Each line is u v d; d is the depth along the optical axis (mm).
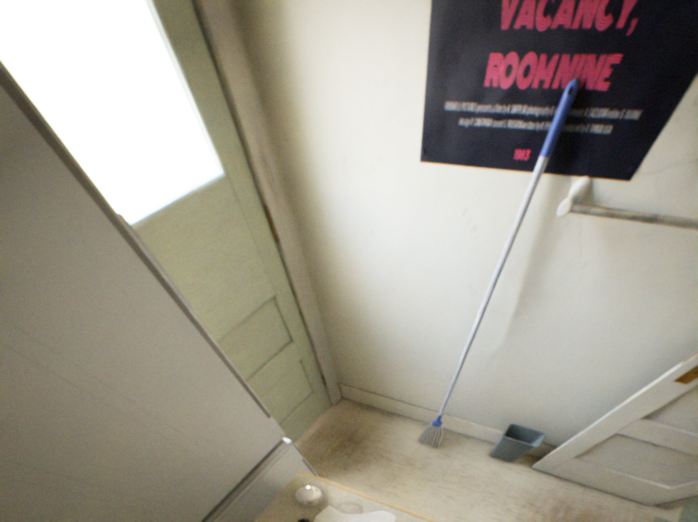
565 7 463
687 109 505
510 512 1562
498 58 530
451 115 615
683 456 1127
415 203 785
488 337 1085
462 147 653
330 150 751
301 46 608
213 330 948
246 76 654
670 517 1510
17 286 261
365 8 536
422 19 524
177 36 554
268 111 726
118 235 296
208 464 591
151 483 502
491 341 1096
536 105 561
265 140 753
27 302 271
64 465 375
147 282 337
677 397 911
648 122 531
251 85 669
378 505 662
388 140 690
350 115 676
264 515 666
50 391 321
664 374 871
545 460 1526
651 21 448
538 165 616
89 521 447
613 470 1378
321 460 1751
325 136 728
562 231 720
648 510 1531
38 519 386
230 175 747
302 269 1081
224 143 701
